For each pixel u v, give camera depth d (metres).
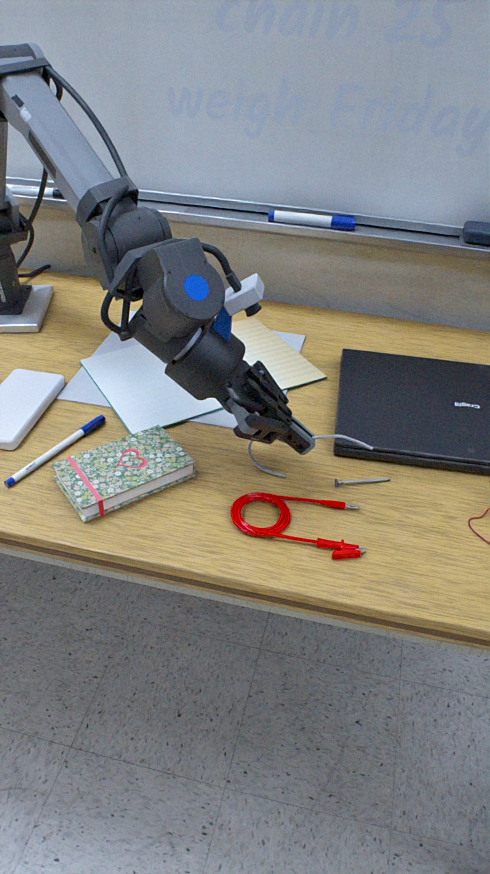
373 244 0.936
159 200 1.023
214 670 1.339
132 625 1.420
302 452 0.682
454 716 1.274
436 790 1.155
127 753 1.191
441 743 1.228
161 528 0.652
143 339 0.608
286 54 0.862
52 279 1.118
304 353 0.944
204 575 0.608
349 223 0.944
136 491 0.679
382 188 0.939
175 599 1.482
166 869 1.037
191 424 0.795
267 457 0.750
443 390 0.837
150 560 0.618
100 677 1.315
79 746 1.197
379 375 0.860
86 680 1.308
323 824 1.103
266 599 0.607
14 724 1.225
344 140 0.912
